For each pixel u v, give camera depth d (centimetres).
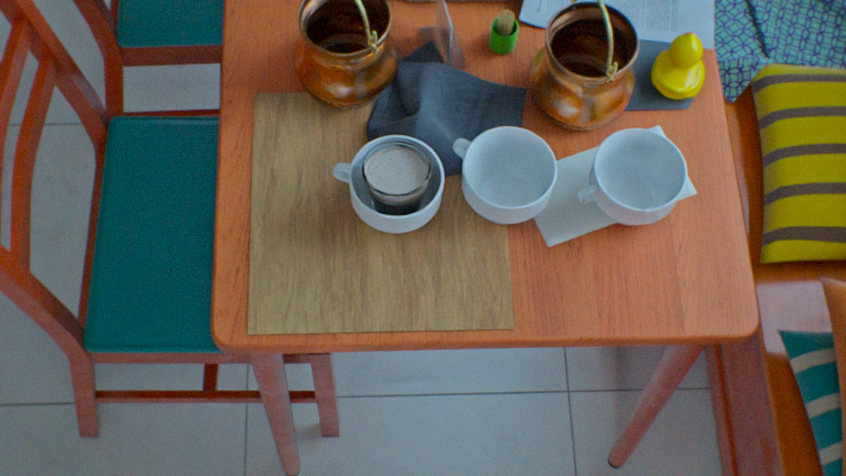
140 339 186.9
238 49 174.7
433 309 158.0
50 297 175.1
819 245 191.8
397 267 160.5
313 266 160.2
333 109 170.6
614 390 233.5
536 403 231.8
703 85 174.2
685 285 160.7
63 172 250.4
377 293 158.8
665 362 178.9
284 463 215.8
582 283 160.4
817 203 192.2
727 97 210.4
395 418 229.8
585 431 229.7
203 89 259.9
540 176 163.0
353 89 165.8
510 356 235.7
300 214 163.4
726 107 210.4
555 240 162.9
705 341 158.8
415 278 159.8
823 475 182.8
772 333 192.5
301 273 159.7
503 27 171.6
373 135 167.3
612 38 168.1
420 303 158.3
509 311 158.2
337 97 166.4
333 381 201.8
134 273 190.8
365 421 229.3
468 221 163.7
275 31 176.2
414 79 169.8
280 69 173.4
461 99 170.0
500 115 170.1
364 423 229.2
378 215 154.5
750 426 203.2
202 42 211.7
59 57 184.3
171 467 224.5
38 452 225.1
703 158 169.1
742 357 206.9
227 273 159.6
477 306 158.4
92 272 191.8
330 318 157.1
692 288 160.5
